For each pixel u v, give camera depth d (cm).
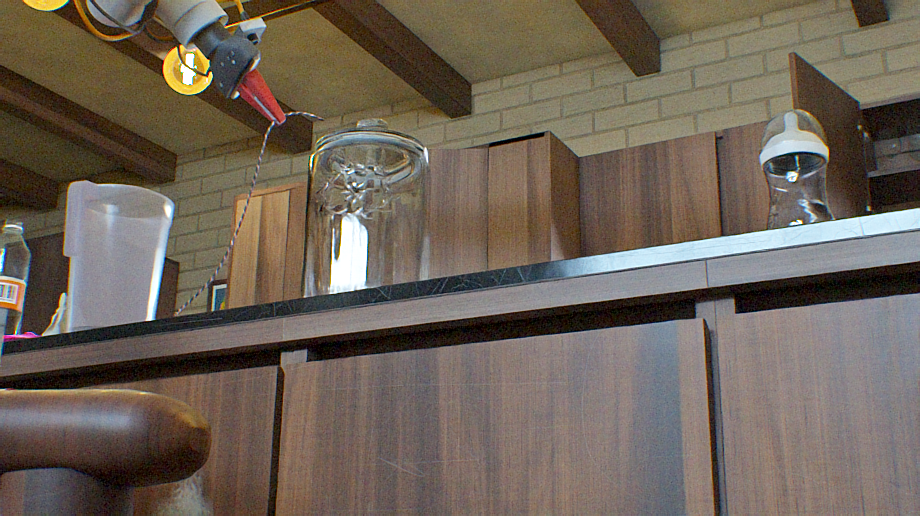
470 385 108.7
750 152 384.2
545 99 476.9
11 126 550.1
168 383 128.9
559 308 107.0
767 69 429.0
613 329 102.8
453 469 107.0
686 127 439.3
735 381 95.7
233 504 119.1
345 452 113.8
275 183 541.6
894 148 392.8
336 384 116.8
